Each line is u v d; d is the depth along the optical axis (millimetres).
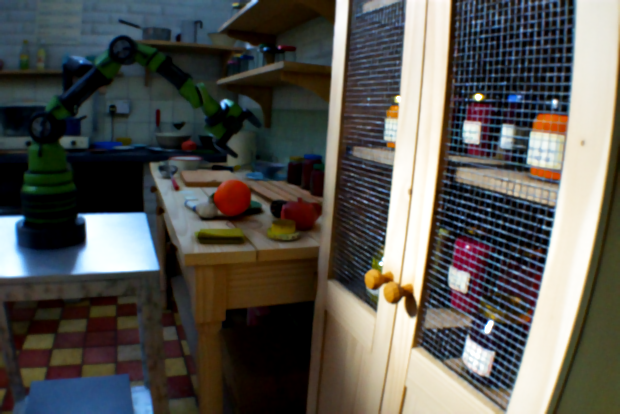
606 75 328
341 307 822
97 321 2070
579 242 365
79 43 2421
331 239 863
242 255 881
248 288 947
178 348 1923
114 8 2460
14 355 1152
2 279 705
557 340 384
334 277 886
